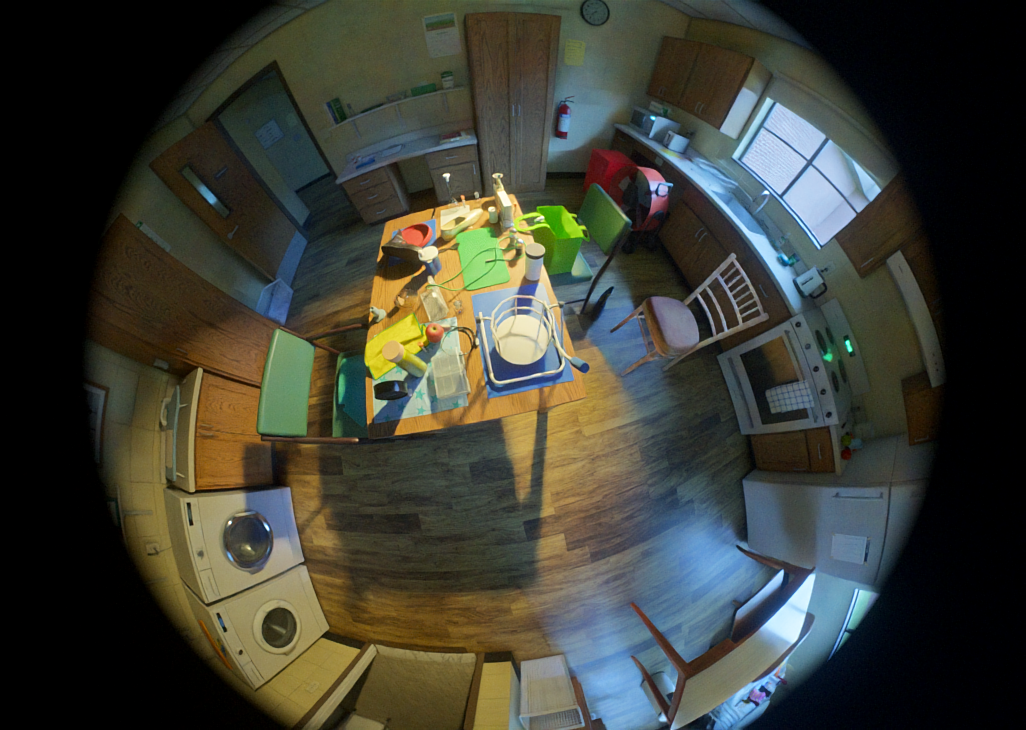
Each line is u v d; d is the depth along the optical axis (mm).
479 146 1573
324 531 1048
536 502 1204
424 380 710
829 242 492
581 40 732
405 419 666
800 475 670
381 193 1690
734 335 1280
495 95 1107
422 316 795
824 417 540
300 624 482
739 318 778
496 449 1319
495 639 824
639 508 1161
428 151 1422
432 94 1060
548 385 704
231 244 934
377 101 1025
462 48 771
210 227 658
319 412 1368
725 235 1107
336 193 2583
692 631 686
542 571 1037
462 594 967
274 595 487
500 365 727
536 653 767
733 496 1112
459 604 935
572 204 2151
